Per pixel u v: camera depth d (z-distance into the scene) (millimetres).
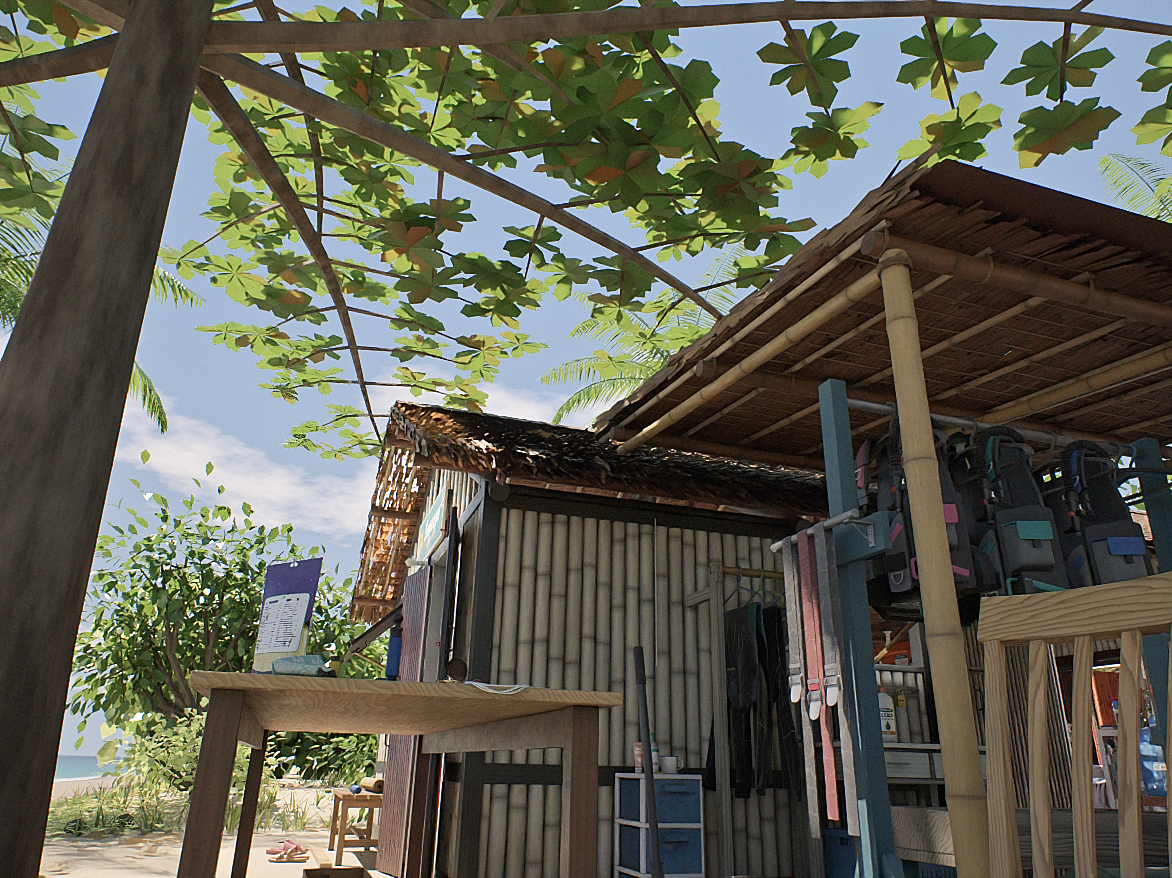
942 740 1992
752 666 3982
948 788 1950
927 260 2535
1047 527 2491
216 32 3705
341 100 5854
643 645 4328
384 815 5463
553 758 3973
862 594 2439
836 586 2369
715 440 4821
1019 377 3656
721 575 4181
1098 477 2751
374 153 6358
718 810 3815
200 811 1361
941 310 3070
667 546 4582
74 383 2768
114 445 2921
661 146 4797
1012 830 1454
